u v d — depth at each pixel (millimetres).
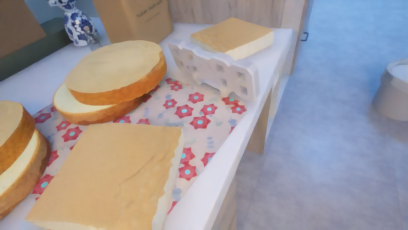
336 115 1357
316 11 2601
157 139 353
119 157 338
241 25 657
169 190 315
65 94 506
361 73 1628
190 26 819
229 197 507
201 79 514
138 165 322
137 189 291
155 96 515
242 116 426
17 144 373
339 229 900
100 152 351
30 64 750
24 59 731
